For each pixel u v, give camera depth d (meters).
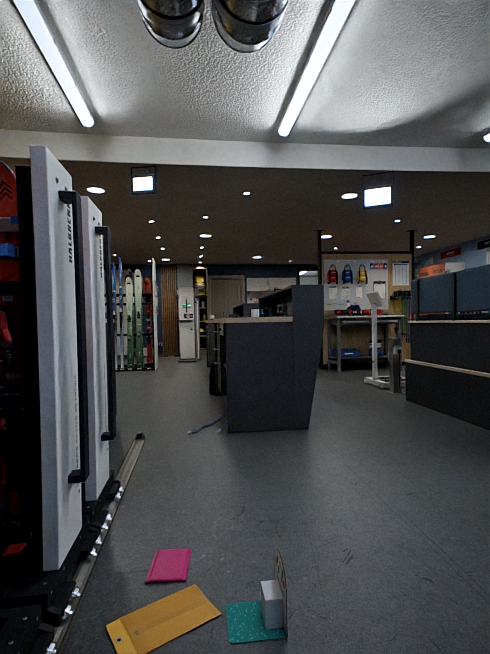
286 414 3.128
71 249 1.421
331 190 4.846
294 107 3.274
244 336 3.071
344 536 1.597
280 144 4.084
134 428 3.290
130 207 5.384
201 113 3.491
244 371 3.077
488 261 7.799
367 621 1.157
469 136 4.079
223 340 4.102
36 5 2.284
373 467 2.323
